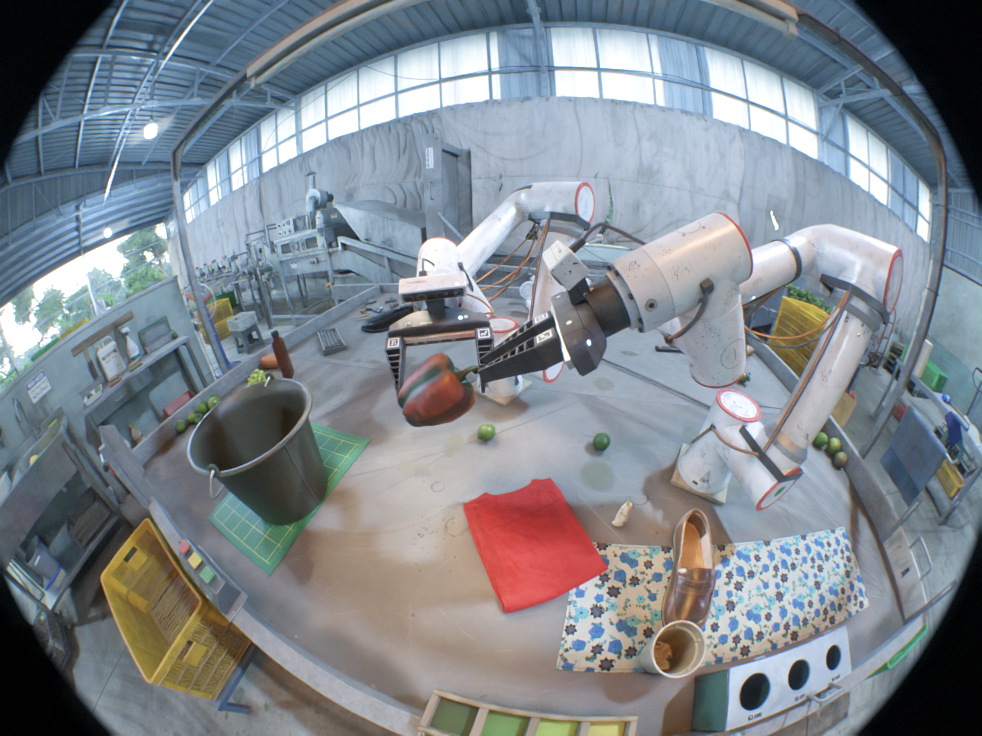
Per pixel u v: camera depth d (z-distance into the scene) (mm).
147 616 332
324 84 3022
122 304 994
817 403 268
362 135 3439
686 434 713
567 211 627
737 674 142
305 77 2763
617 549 465
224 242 5220
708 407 788
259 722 292
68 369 562
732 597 307
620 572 422
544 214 653
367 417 859
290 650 242
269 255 3249
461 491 623
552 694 249
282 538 479
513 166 3264
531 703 239
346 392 980
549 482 623
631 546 465
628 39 1887
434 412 315
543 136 2940
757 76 1403
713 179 2512
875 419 1176
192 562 269
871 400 1413
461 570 459
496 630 357
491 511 568
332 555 468
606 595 388
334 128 3534
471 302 550
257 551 437
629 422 785
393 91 3062
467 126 3090
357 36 2114
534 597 394
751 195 2352
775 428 345
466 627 363
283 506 477
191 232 5413
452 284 373
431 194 2339
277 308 4837
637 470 632
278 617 327
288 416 633
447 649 327
